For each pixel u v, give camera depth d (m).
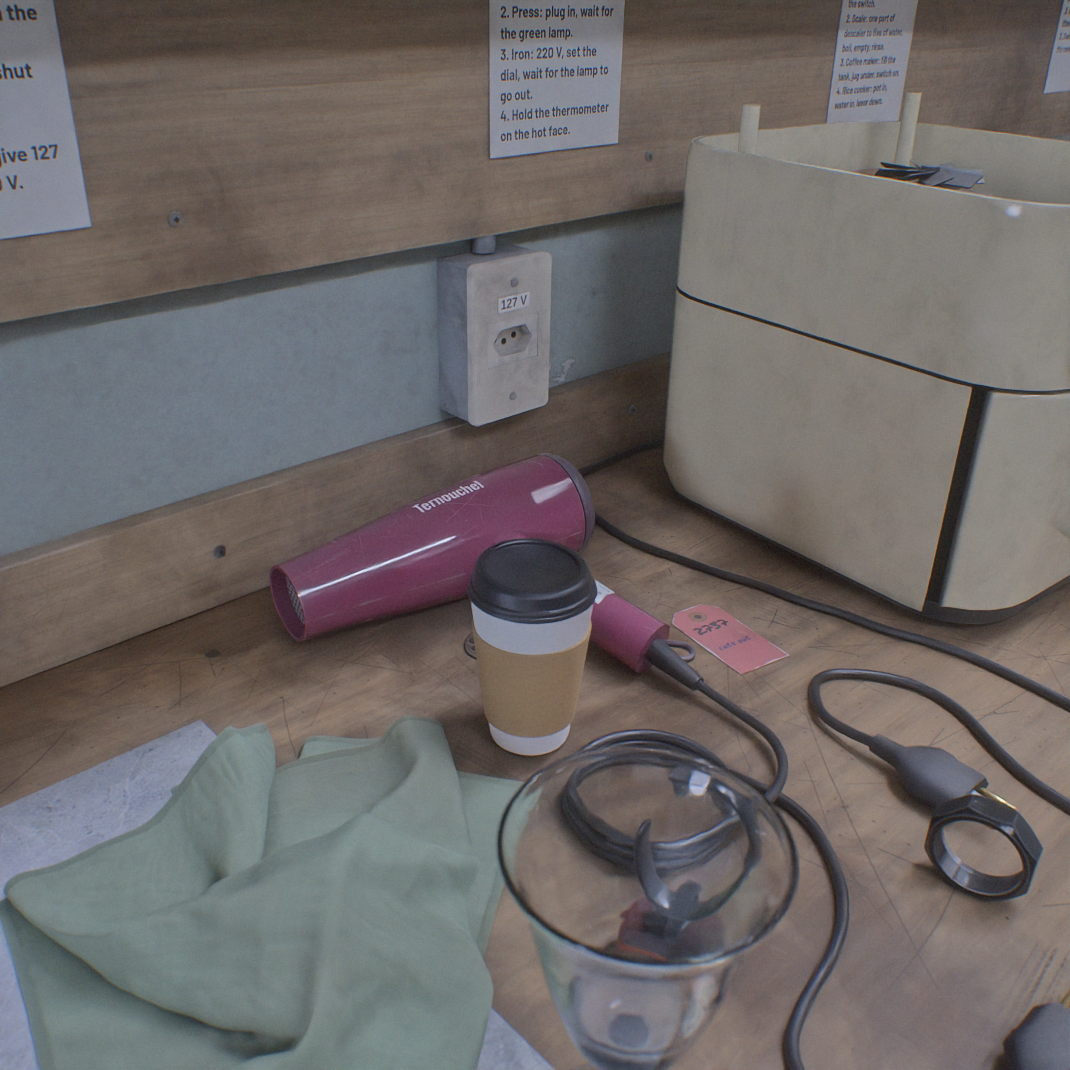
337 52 0.619
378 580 0.649
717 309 0.747
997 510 0.639
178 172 0.581
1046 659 0.667
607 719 0.606
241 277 0.629
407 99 0.662
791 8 0.877
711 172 0.717
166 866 0.495
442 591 0.677
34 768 0.559
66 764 0.562
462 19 0.668
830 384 0.689
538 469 0.720
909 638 0.680
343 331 0.713
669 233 0.902
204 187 0.594
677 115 0.831
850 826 0.533
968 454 0.659
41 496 0.613
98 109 0.542
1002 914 0.484
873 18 0.956
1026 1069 0.396
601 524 0.811
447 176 0.704
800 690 0.634
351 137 0.645
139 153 0.564
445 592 0.680
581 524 0.723
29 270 0.547
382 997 0.415
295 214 0.638
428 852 0.462
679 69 0.814
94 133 0.545
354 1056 0.404
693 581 0.744
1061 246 0.565
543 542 0.564
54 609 0.624
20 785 0.547
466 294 0.732
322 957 0.399
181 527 0.662
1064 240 0.564
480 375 0.754
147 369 0.629
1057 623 0.705
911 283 0.623
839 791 0.556
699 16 0.809
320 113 0.626
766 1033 0.428
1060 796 0.547
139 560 0.650
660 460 0.927
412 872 0.452
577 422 0.881
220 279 0.621
